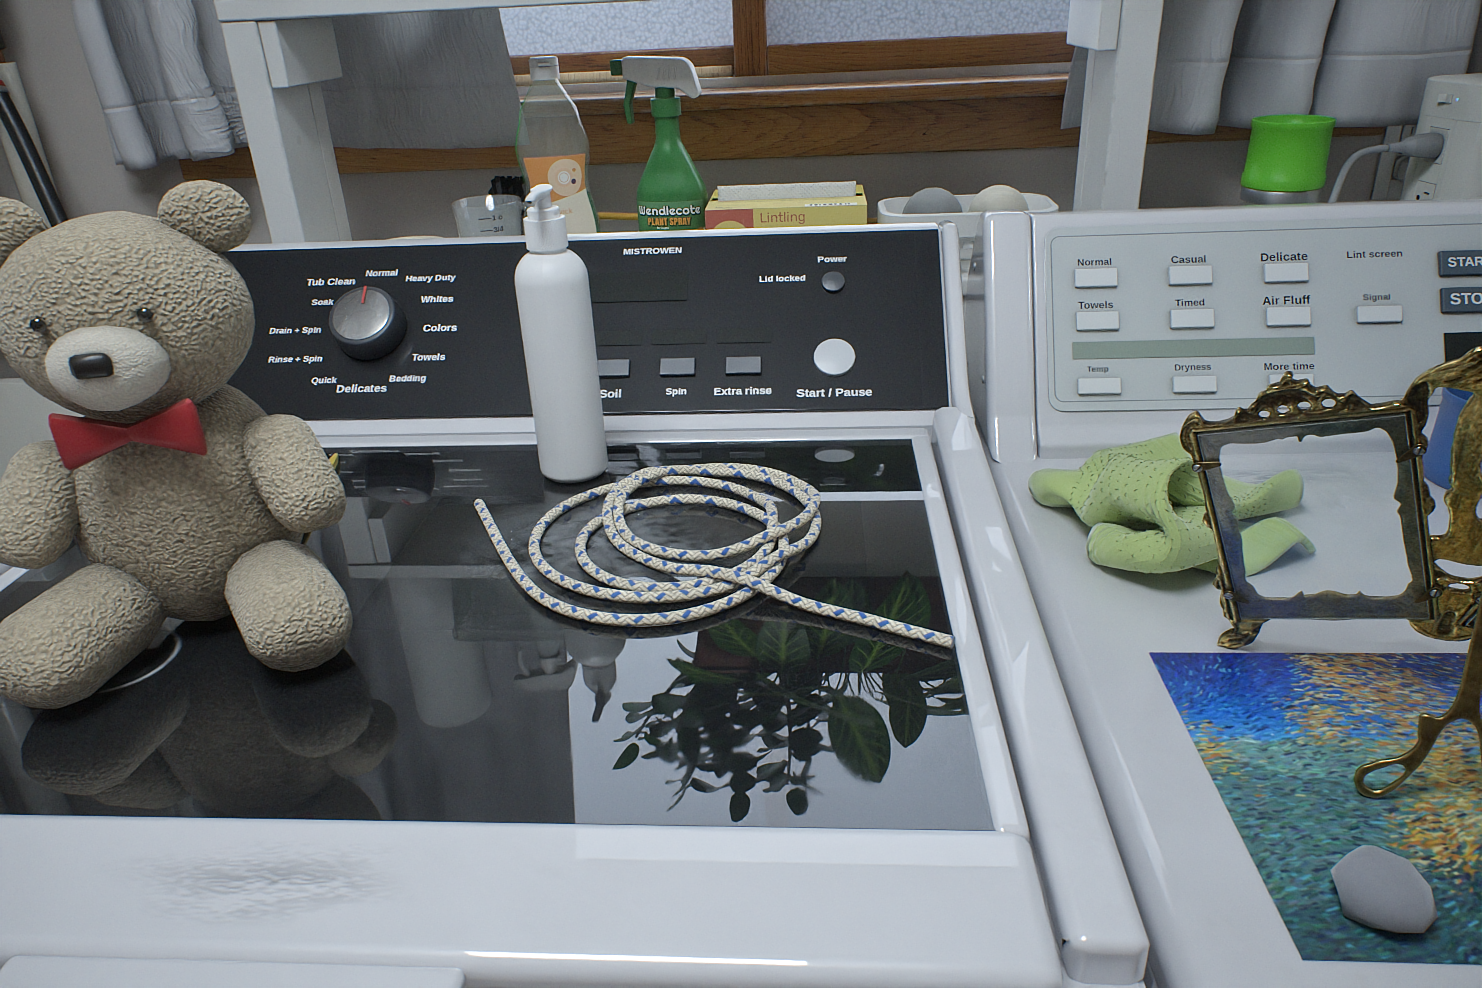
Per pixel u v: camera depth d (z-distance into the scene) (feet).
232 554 1.884
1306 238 2.794
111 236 1.638
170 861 1.441
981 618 1.917
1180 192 4.360
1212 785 1.658
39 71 4.477
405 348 2.965
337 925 1.327
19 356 1.663
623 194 4.528
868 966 1.240
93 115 4.542
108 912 1.364
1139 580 2.224
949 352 2.828
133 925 1.342
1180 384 2.779
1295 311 2.768
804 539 2.139
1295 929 1.401
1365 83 3.777
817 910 1.313
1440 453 2.540
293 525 1.841
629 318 2.941
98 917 1.357
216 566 1.879
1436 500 2.487
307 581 1.790
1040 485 2.506
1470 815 1.569
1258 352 2.779
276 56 3.507
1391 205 2.793
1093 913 1.296
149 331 1.659
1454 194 3.502
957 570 2.052
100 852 1.463
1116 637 2.038
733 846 1.418
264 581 1.788
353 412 2.900
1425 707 1.800
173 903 1.372
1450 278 2.754
